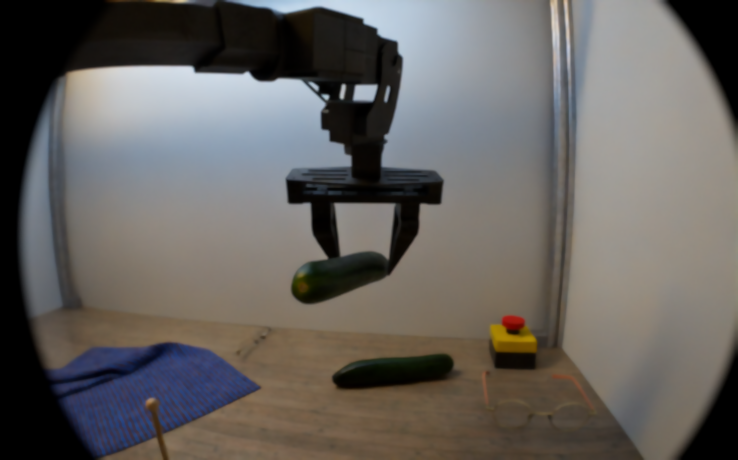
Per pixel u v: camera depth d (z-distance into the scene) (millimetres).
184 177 705
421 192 316
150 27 126
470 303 641
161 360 550
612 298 419
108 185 745
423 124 608
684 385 261
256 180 677
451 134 603
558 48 524
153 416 273
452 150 606
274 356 587
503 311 633
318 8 169
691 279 268
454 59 583
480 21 565
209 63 167
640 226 356
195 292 741
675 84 277
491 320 639
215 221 706
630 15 337
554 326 598
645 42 317
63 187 776
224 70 189
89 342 601
